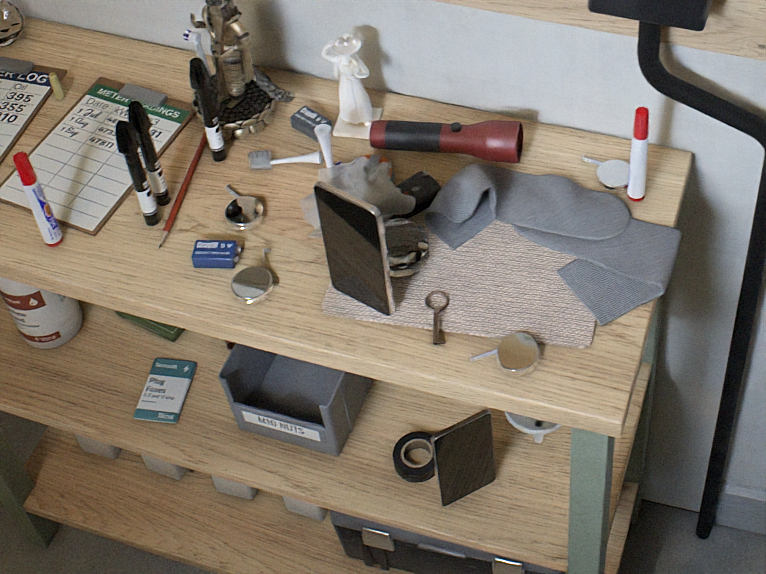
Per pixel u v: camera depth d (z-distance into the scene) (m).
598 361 1.184
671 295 1.596
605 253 1.276
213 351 1.611
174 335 1.615
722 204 1.461
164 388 1.553
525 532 1.427
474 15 1.367
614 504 1.459
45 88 1.452
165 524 1.744
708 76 1.338
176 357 1.601
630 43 1.335
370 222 1.120
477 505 1.453
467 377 1.165
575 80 1.391
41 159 1.361
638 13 1.193
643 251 1.283
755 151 1.392
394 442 1.516
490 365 1.177
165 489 1.789
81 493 1.775
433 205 1.302
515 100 1.436
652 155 1.404
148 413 1.523
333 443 1.474
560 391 1.156
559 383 1.163
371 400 1.563
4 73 1.470
